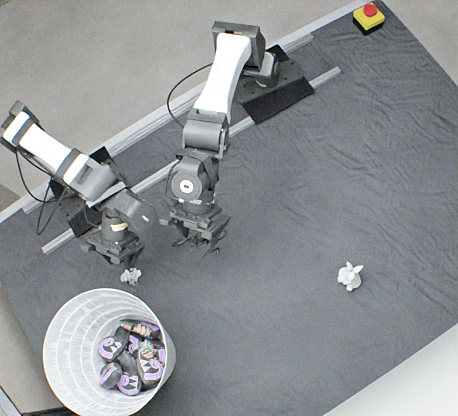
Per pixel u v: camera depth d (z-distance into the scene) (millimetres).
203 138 906
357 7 1502
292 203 1371
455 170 1386
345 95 1435
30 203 1361
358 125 1415
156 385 1276
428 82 1442
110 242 1026
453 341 1052
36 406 1346
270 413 1262
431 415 598
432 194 1372
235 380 1280
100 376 1203
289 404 1266
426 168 1388
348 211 1365
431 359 1018
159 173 1373
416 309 1311
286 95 1408
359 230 1354
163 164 1399
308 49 1468
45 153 920
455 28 2366
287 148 1403
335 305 1315
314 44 1471
